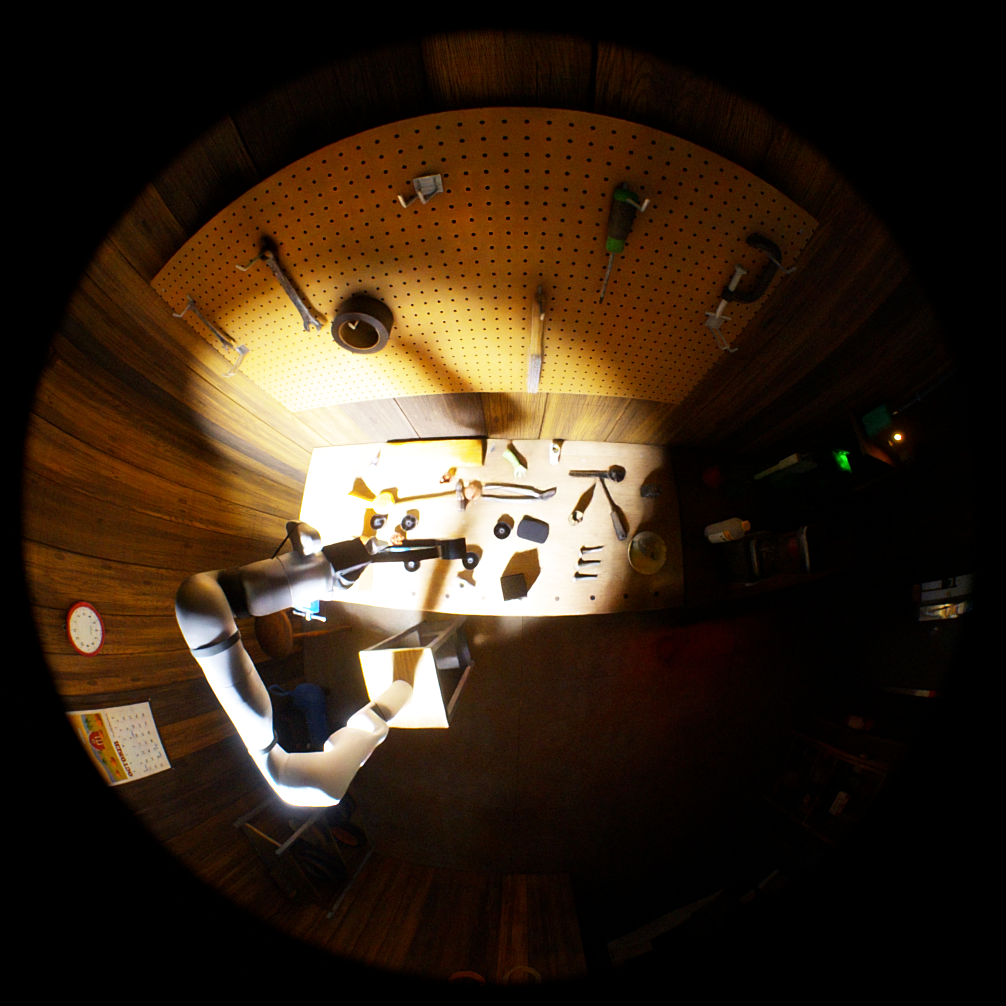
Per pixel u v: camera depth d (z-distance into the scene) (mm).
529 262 328
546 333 483
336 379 597
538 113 90
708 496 918
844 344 251
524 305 418
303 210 178
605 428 887
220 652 177
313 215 193
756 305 291
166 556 671
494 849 1168
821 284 172
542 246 298
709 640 1553
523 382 646
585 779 1354
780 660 1426
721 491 920
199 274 183
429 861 1103
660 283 326
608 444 980
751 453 932
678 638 1579
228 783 529
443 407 803
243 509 1222
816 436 663
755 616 1555
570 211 233
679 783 1249
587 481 950
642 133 88
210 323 302
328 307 379
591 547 897
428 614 1699
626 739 1422
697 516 903
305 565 303
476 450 951
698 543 880
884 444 355
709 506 909
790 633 1473
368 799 1316
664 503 920
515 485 956
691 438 895
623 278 334
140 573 504
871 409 365
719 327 378
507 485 958
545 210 237
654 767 1329
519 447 989
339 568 338
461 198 219
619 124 85
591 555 891
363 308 367
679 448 968
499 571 892
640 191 178
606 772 1358
